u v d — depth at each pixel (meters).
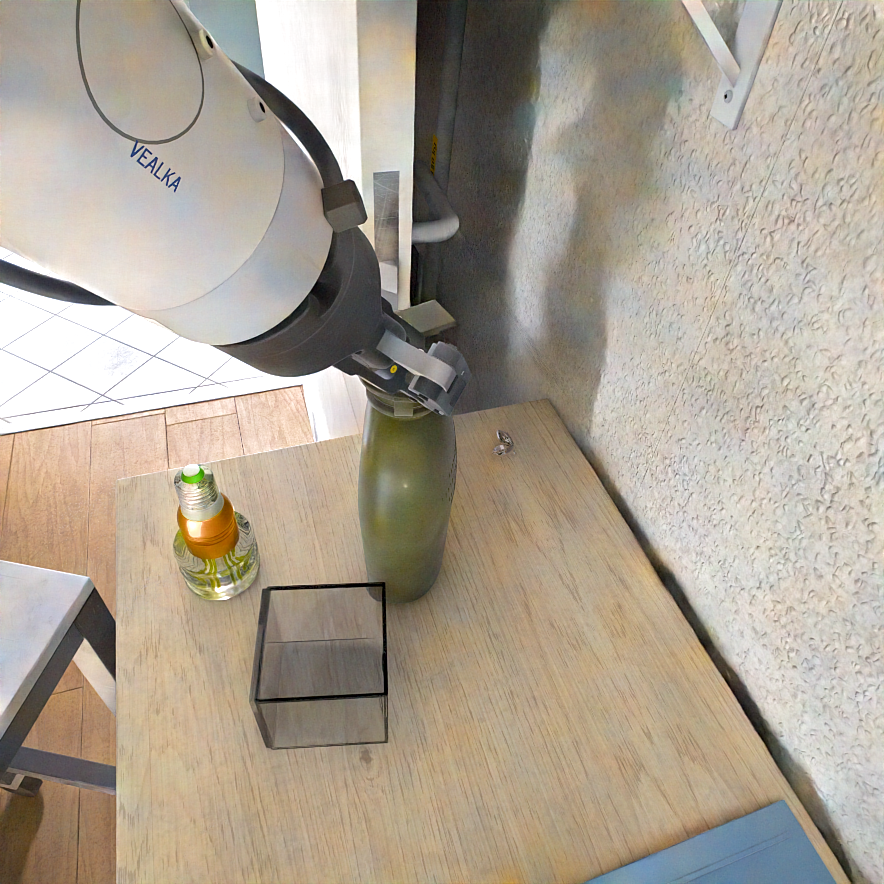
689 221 0.457
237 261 0.196
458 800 0.428
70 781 1.060
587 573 0.550
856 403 0.358
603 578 0.547
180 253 0.180
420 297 1.002
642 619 0.523
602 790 0.436
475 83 0.756
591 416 0.644
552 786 0.436
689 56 0.427
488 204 0.787
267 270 0.207
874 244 0.331
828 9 0.330
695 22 0.357
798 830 0.424
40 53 0.125
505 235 0.757
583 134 0.563
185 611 0.507
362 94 0.462
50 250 0.165
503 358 0.835
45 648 0.577
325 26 0.546
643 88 0.477
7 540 1.592
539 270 0.691
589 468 0.629
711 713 0.475
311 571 0.537
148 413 1.903
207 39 0.162
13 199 0.145
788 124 0.366
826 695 0.419
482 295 0.863
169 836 0.406
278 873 0.396
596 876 0.403
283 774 0.433
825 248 0.358
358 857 0.403
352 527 0.568
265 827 0.412
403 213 0.534
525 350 0.765
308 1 0.612
